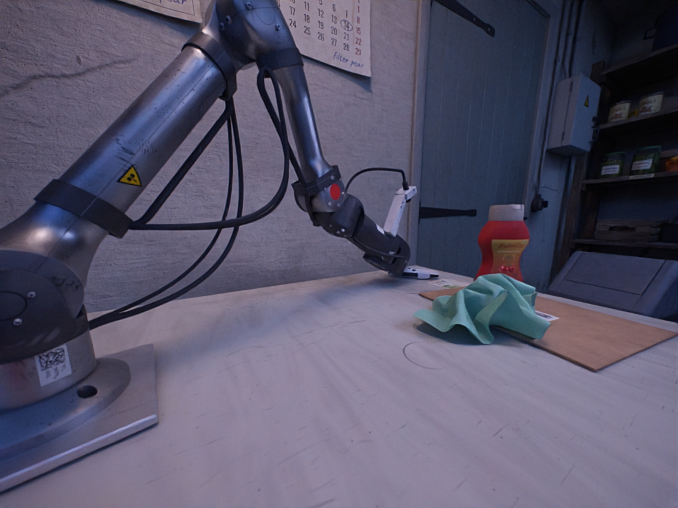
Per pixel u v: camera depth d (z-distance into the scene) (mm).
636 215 1593
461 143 1003
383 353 287
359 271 840
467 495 141
